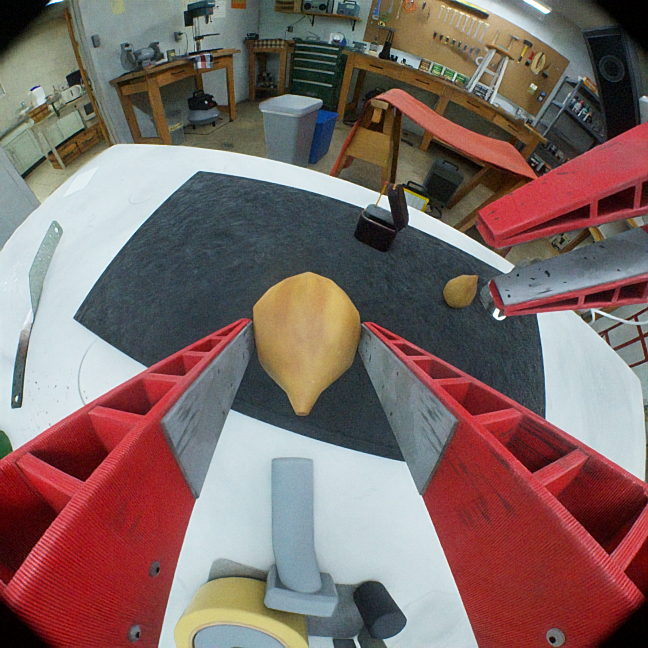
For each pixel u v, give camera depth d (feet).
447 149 8.023
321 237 0.919
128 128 4.187
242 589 0.345
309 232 0.922
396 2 3.200
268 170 1.120
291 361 0.233
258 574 0.416
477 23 2.842
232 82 5.141
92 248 0.769
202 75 5.103
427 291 0.884
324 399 0.660
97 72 2.065
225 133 5.899
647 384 2.124
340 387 0.681
